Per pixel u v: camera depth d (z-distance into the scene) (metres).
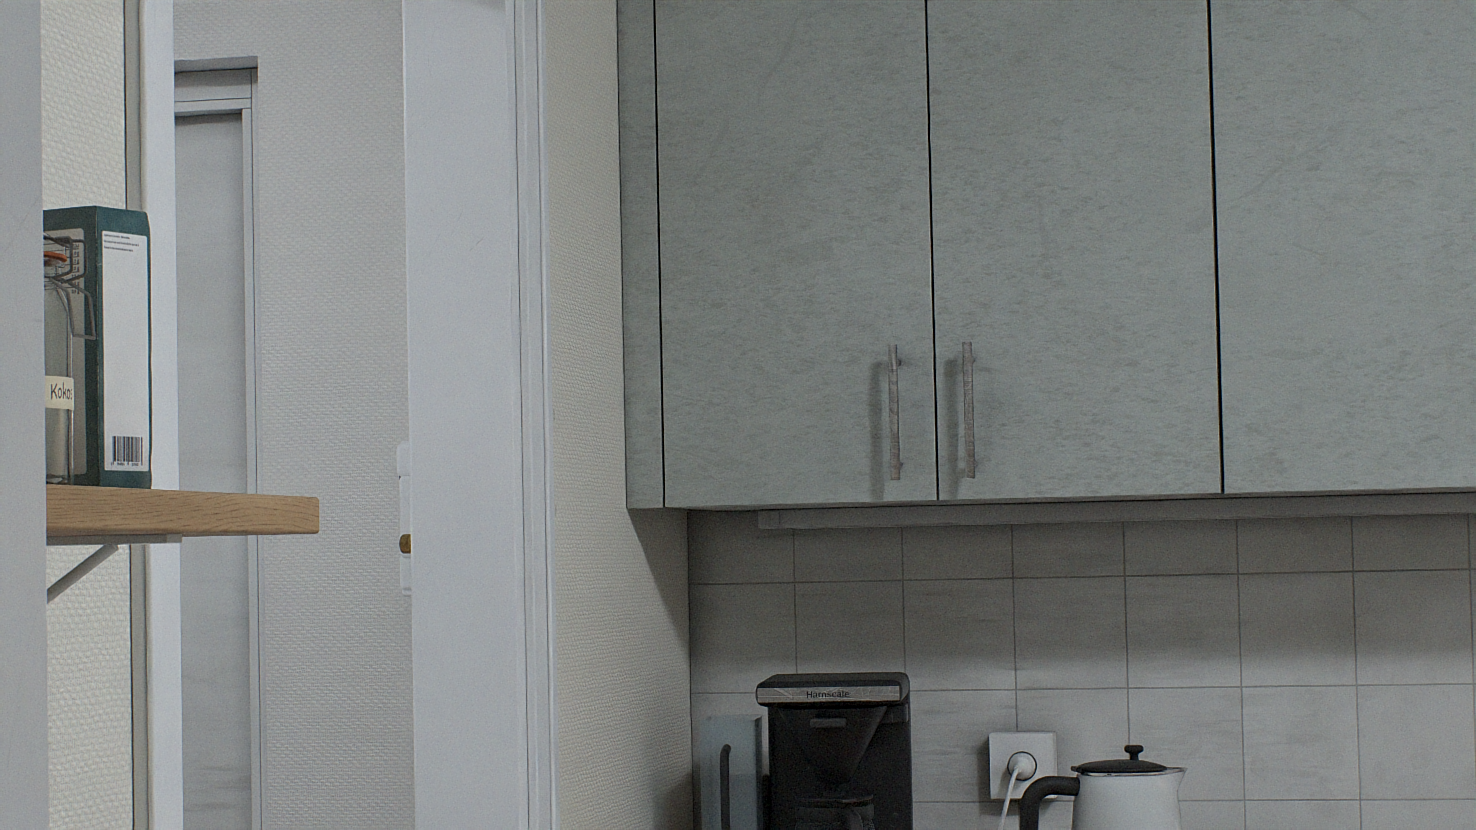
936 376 3.733
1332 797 3.949
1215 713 3.984
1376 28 3.639
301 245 4.283
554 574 3.404
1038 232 3.713
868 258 3.756
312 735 4.250
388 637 4.233
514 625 3.314
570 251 3.584
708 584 4.133
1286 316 3.647
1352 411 3.626
